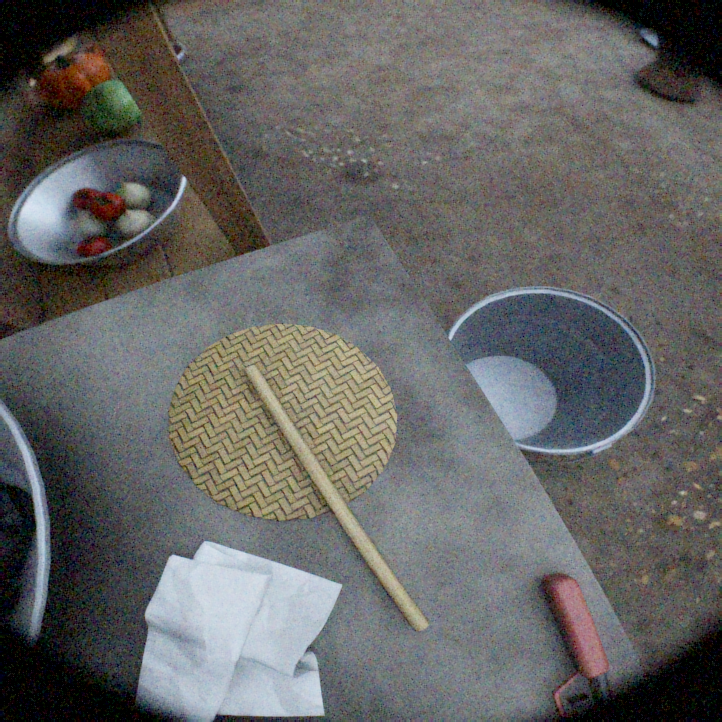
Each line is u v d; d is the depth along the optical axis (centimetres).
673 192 101.4
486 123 113.9
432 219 101.2
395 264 44.1
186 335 42.3
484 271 94.8
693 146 108.0
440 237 99.0
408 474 35.9
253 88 126.8
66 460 37.9
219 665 27.5
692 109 115.0
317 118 118.4
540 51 128.6
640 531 71.8
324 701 29.0
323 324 41.8
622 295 90.6
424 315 41.6
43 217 77.1
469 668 29.6
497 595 31.7
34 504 26.8
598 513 73.8
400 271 43.7
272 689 29.4
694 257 93.5
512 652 29.8
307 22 143.5
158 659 28.5
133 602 32.7
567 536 33.1
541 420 80.8
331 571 33.2
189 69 134.8
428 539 33.7
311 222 103.0
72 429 39.1
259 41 139.4
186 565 31.9
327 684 29.6
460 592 32.0
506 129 112.6
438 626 31.0
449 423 37.3
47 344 42.9
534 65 125.0
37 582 24.0
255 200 106.9
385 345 40.6
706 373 82.6
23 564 32.9
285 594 31.6
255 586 30.8
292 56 133.3
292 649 27.5
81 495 36.5
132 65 34.7
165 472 37.0
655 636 64.1
